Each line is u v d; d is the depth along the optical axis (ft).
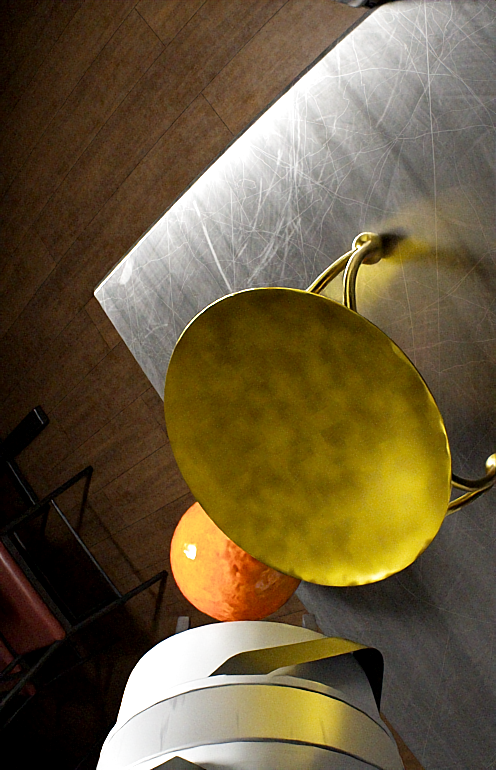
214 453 0.767
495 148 0.665
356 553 0.699
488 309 0.739
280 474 0.735
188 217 0.929
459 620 0.915
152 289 1.016
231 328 0.684
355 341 0.609
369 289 0.816
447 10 0.630
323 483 0.707
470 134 0.675
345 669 0.561
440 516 0.612
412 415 0.603
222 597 0.875
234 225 0.892
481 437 0.800
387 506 0.661
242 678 0.446
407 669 1.007
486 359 0.761
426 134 0.703
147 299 1.029
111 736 0.449
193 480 0.787
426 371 0.812
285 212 0.842
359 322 0.591
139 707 0.451
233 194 0.875
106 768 0.404
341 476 0.690
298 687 0.442
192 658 0.552
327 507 0.712
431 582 0.920
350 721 0.421
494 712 0.937
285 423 0.709
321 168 0.791
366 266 0.807
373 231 0.785
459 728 0.991
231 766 0.350
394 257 0.782
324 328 0.624
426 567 0.916
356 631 1.038
